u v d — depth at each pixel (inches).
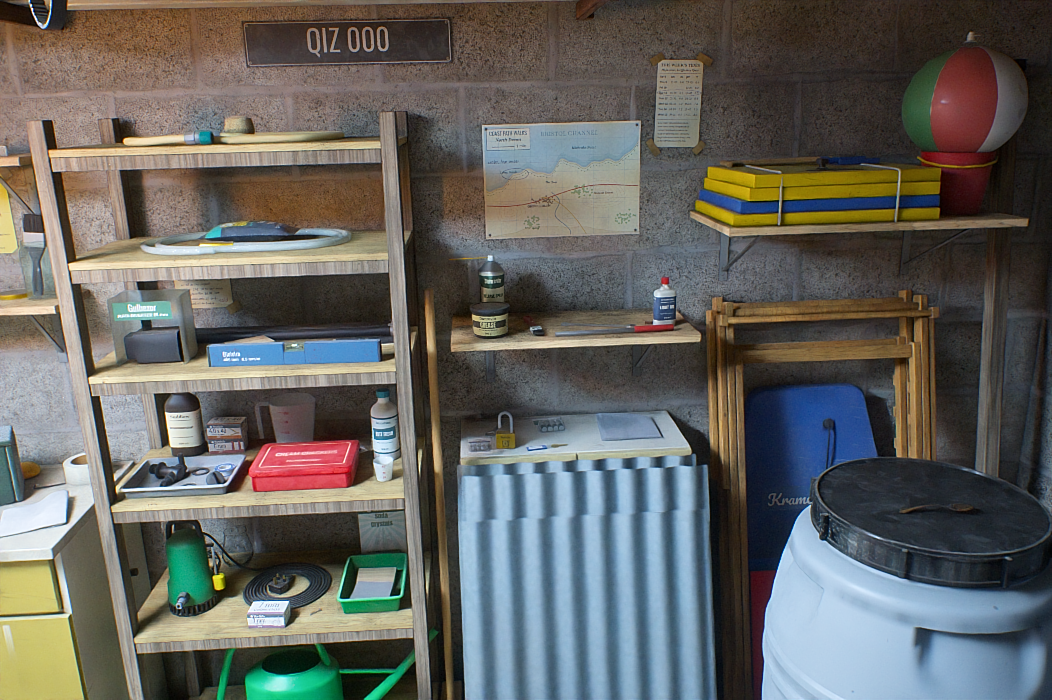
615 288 92.21
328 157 70.41
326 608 85.89
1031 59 88.05
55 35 81.80
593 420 93.90
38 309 81.13
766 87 87.23
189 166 69.93
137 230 87.40
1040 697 58.84
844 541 63.04
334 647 102.49
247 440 91.26
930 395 90.81
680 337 81.71
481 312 81.03
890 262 93.26
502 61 84.96
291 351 76.42
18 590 77.24
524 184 88.33
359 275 90.11
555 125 86.86
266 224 78.41
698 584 81.62
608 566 81.38
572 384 94.99
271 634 82.59
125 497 79.61
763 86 87.18
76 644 79.66
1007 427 99.75
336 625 83.00
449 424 95.40
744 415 95.35
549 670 80.88
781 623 68.22
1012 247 93.63
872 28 86.22
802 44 86.23
